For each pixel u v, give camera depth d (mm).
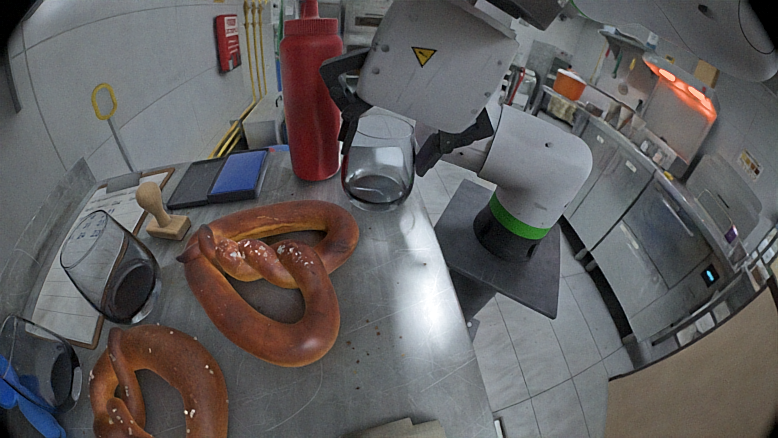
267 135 1042
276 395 148
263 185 300
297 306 200
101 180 277
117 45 223
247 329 150
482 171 359
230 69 805
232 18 685
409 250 256
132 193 256
